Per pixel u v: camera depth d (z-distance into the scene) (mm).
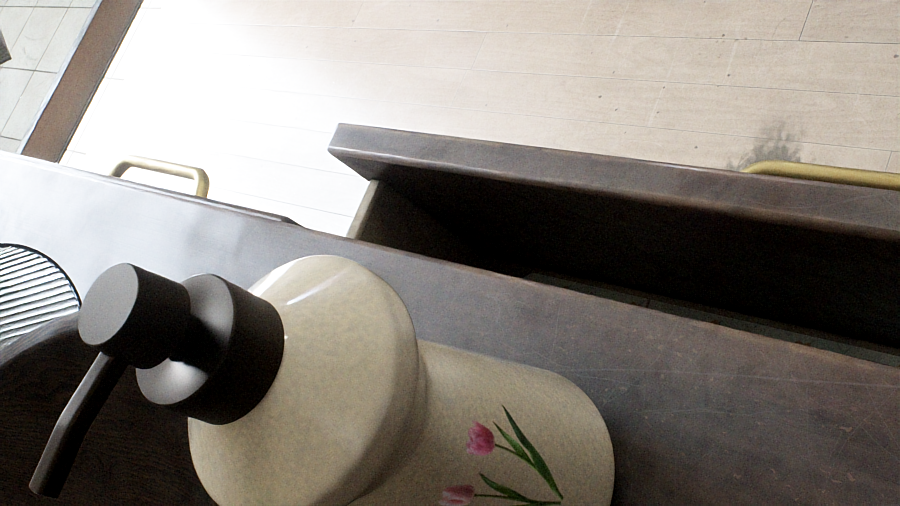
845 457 275
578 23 1553
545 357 345
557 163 402
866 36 1257
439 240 539
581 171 393
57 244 564
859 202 323
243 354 207
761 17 1361
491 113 1581
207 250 481
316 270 239
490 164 423
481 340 364
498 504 265
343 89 1824
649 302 499
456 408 253
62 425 196
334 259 243
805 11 1324
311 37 1950
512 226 486
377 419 216
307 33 1964
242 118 1970
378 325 224
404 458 239
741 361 304
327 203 1718
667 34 1442
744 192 348
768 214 340
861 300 382
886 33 1243
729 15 1393
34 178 612
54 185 594
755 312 460
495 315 365
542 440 276
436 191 480
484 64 1637
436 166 442
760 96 1310
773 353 299
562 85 1518
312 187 1759
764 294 426
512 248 531
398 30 1803
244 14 2127
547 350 346
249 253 462
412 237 522
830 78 1262
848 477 273
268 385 214
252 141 1919
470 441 255
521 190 422
